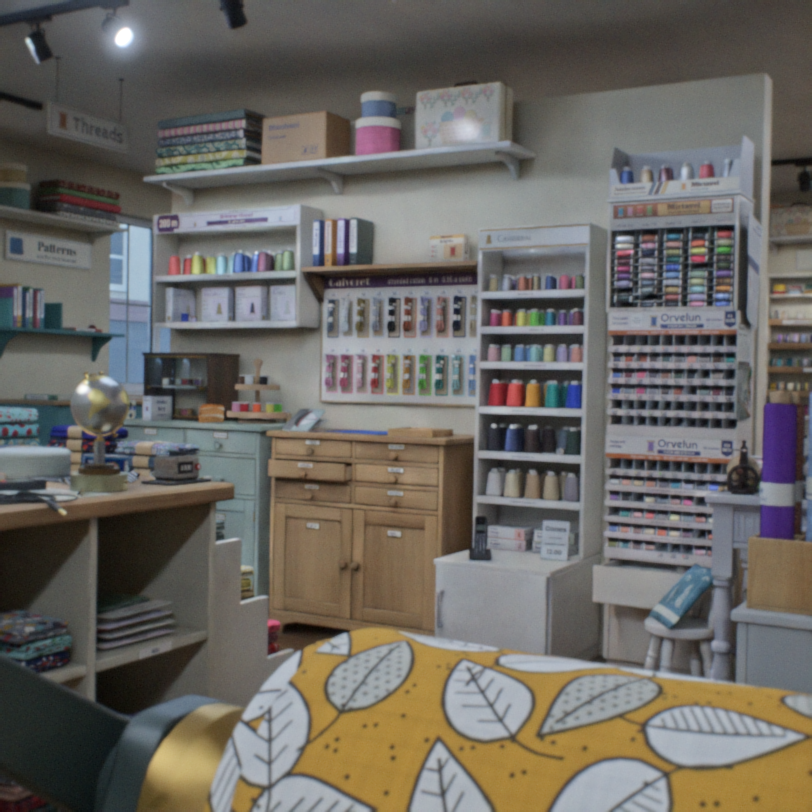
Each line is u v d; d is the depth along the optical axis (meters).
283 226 5.185
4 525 1.648
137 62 5.022
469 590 4.127
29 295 6.678
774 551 2.290
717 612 3.357
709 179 3.913
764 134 4.127
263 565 4.799
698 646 3.690
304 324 4.988
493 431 4.461
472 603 4.121
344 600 4.567
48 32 4.606
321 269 4.875
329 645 0.278
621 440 4.072
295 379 5.169
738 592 3.958
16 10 4.335
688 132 4.255
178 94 5.576
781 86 5.215
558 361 4.321
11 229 6.785
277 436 4.707
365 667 0.264
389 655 0.269
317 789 0.239
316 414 4.769
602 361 4.392
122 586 2.222
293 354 5.173
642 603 3.872
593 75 5.090
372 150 4.670
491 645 4.084
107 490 1.908
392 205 4.903
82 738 0.301
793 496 2.306
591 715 0.233
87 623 1.844
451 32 4.504
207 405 4.994
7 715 0.279
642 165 4.233
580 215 4.473
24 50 4.869
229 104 5.760
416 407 4.853
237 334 5.333
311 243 5.019
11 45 4.799
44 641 1.784
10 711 0.280
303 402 5.147
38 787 0.289
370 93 4.686
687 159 4.148
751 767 0.212
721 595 3.354
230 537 4.839
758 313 4.132
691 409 4.057
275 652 2.734
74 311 7.249
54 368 7.114
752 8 4.151
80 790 0.301
